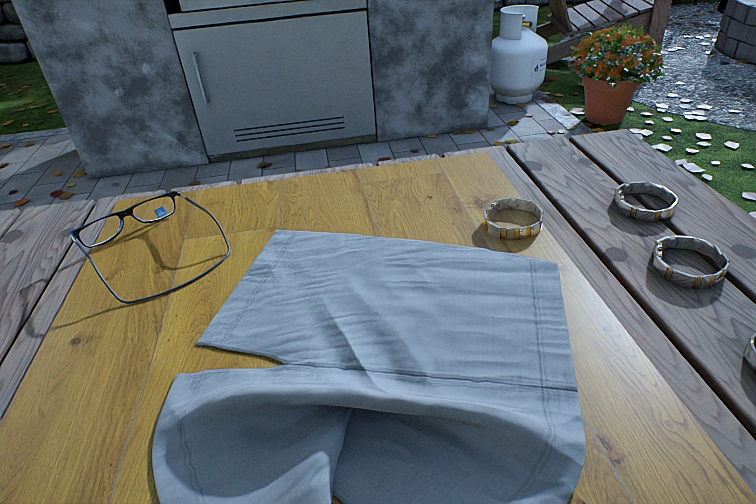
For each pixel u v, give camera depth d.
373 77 2.348
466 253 0.486
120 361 0.406
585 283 0.443
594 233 0.506
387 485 0.305
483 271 0.462
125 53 2.139
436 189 0.594
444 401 0.318
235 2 2.077
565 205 0.552
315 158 2.429
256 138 2.403
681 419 0.330
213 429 0.338
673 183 0.573
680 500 0.288
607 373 0.363
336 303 0.441
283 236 0.531
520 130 2.526
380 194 0.593
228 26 2.122
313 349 0.399
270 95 2.303
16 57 4.287
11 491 0.321
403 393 0.349
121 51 2.132
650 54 2.261
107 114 2.263
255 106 2.320
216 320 0.434
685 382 0.356
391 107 2.439
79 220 0.600
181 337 0.423
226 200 0.607
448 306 0.428
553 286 0.439
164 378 0.388
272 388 0.334
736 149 2.214
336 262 0.488
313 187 0.618
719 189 1.961
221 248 0.525
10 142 2.874
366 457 0.321
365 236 0.522
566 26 3.121
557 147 0.667
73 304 0.468
